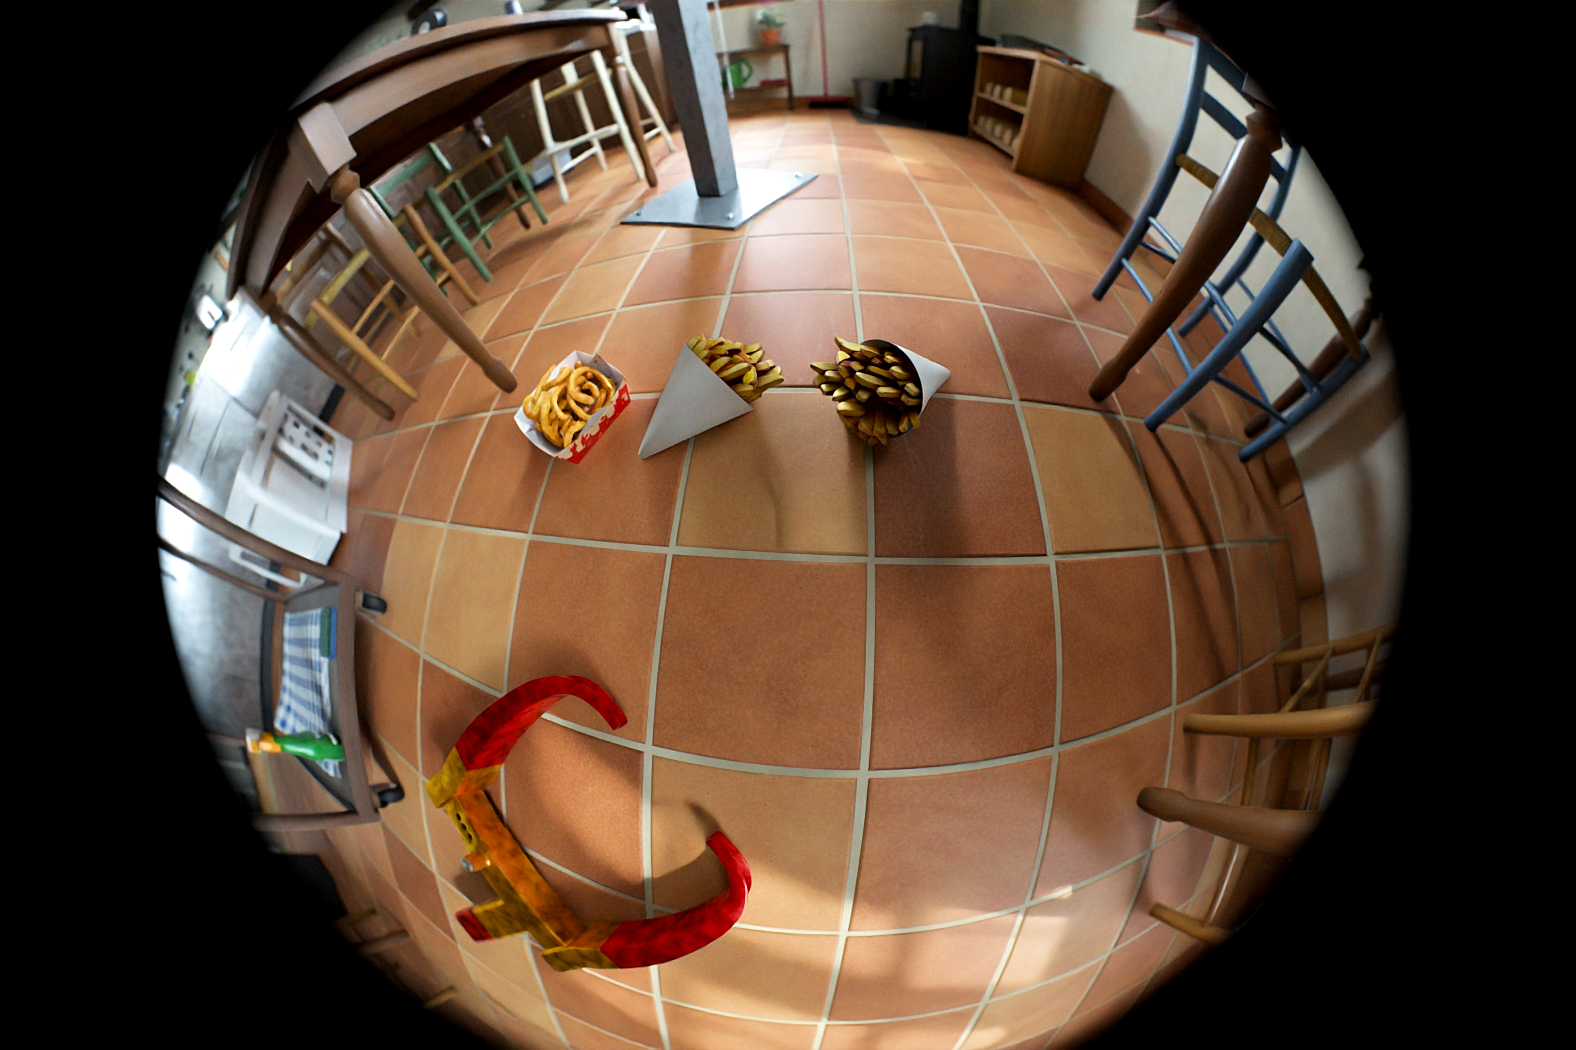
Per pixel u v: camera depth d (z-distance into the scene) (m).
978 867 0.239
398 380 0.589
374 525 0.517
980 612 0.374
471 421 0.589
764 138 1.224
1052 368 0.508
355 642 0.397
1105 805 0.235
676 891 0.255
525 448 0.534
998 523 0.414
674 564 0.431
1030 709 0.318
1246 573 0.304
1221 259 0.152
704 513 0.456
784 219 0.761
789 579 0.412
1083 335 0.544
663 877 0.265
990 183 0.889
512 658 0.390
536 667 0.385
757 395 0.455
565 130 1.414
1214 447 0.413
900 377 0.384
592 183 1.234
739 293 0.636
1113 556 0.376
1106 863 0.187
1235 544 0.333
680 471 0.483
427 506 0.514
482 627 0.410
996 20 0.653
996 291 0.598
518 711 0.304
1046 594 0.370
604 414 0.480
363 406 0.771
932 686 0.348
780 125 1.371
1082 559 0.381
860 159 0.982
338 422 0.801
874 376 0.397
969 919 0.202
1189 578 0.335
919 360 0.401
